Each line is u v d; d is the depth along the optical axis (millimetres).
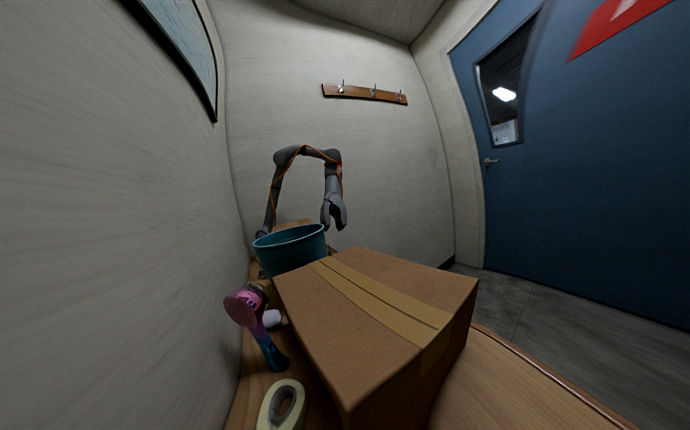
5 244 75
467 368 145
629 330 693
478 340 169
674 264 673
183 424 115
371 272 248
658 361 625
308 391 159
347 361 108
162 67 194
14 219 77
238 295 178
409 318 140
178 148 206
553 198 772
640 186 657
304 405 135
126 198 106
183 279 159
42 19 118
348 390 80
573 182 724
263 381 175
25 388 74
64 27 125
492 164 1070
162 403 104
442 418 120
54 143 92
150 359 99
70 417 81
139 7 187
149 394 99
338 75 1006
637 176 656
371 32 1116
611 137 665
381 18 1002
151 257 115
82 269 83
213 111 411
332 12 914
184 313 135
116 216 98
